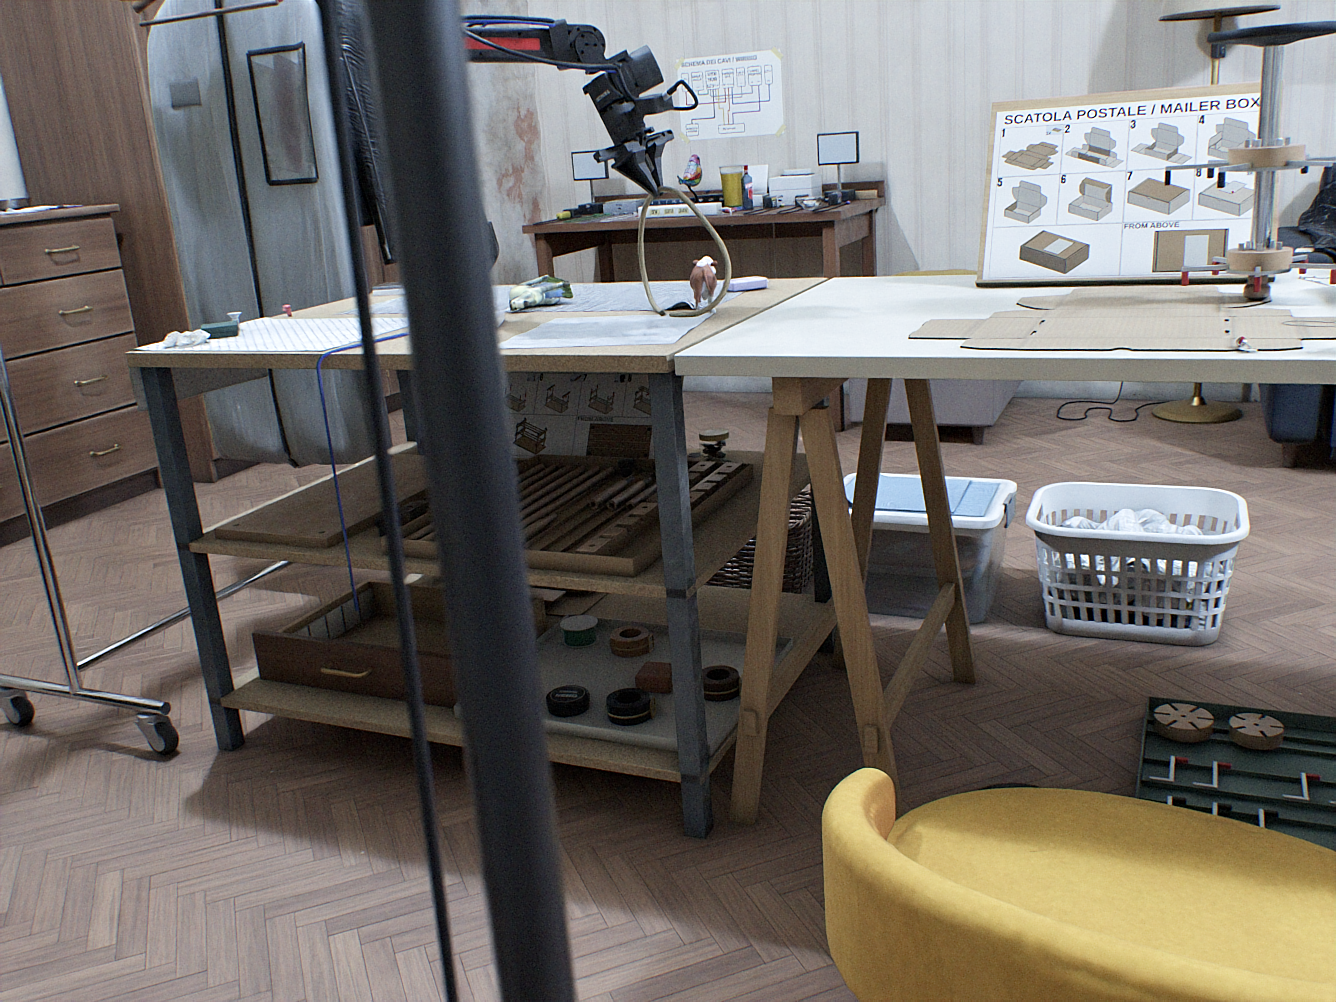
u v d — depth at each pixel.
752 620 1.722
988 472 3.517
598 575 1.761
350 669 2.115
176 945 1.650
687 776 1.780
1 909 1.761
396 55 0.210
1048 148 1.939
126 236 3.898
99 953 1.644
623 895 1.684
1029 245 1.921
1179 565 2.338
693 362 1.551
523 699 0.250
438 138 0.215
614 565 1.747
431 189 0.217
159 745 2.179
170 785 2.083
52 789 2.099
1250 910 1.269
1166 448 3.618
